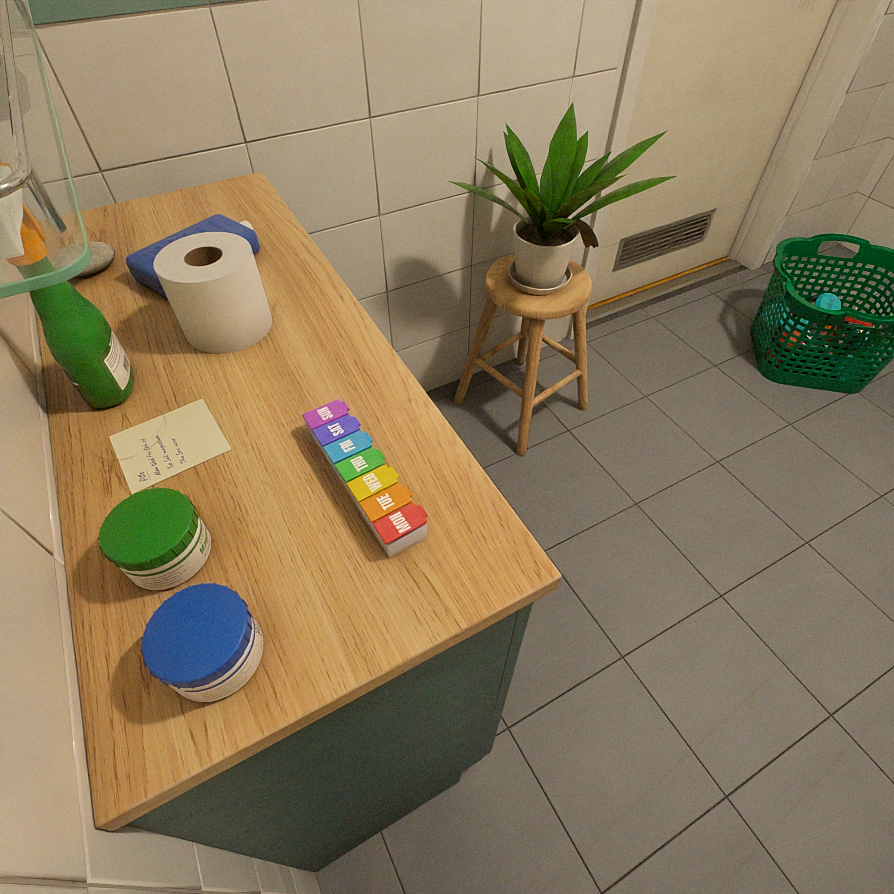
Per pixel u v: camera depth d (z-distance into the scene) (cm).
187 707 40.9
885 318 150.0
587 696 117.3
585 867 98.7
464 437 164.1
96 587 47.1
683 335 194.5
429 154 122.0
